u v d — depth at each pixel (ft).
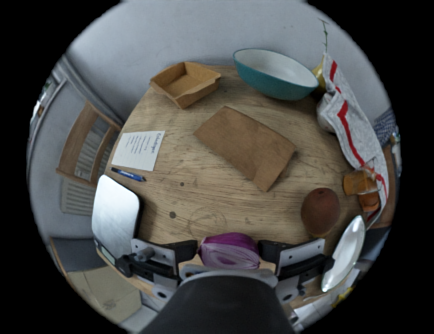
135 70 1.118
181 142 0.699
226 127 0.647
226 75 0.916
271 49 0.693
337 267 0.231
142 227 0.548
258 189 0.562
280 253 0.192
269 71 0.815
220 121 0.664
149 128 0.780
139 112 0.875
